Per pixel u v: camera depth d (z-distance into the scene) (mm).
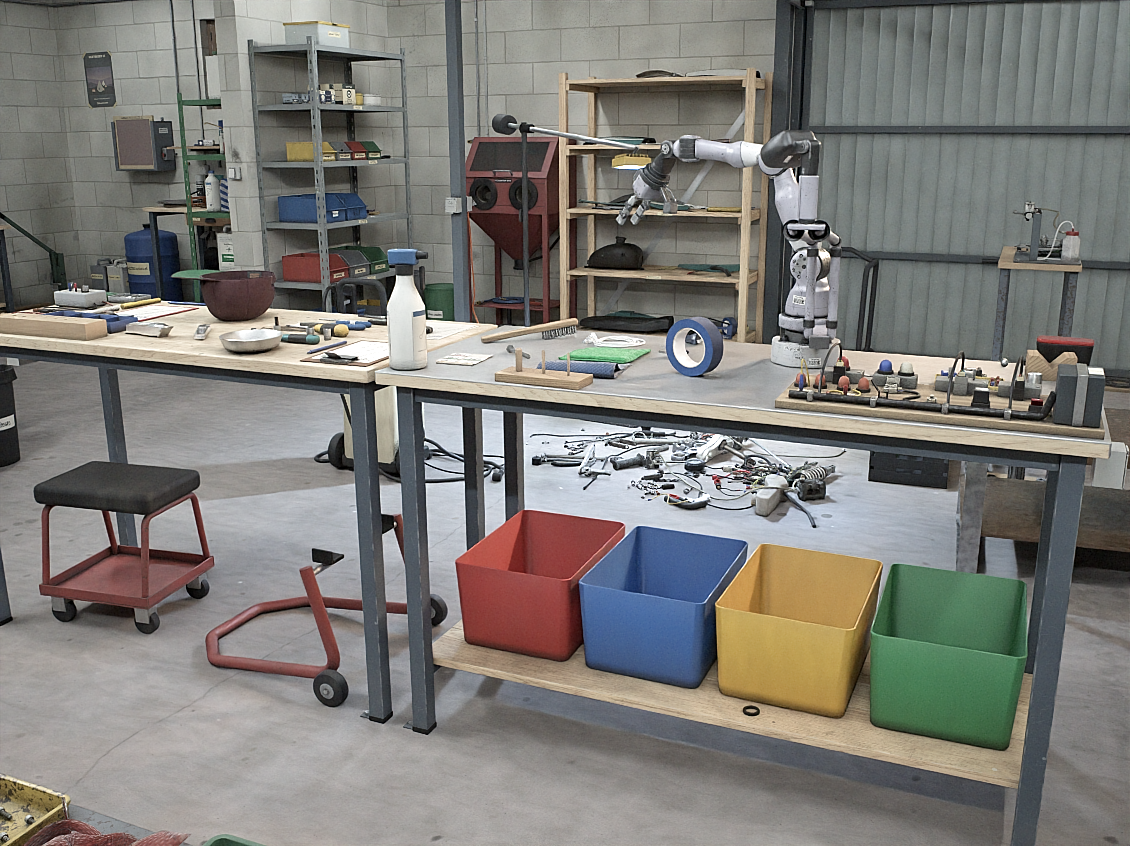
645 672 2305
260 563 3417
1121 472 1925
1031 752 1877
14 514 3866
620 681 2311
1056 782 2234
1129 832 2068
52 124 8461
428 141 7294
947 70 5937
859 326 5925
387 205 7433
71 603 2990
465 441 2780
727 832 2085
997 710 2009
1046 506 2235
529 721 2488
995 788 2216
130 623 2994
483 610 2431
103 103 8366
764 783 2243
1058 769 2280
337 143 6288
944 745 2057
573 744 2393
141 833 1225
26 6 8124
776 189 2216
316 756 2348
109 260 8380
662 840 2063
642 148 6193
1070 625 2954
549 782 2252
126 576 3073
